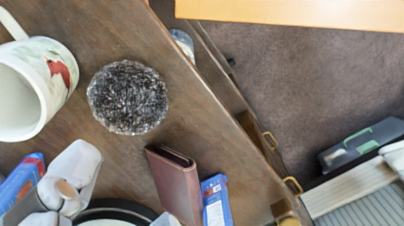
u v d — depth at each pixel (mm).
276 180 406
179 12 358
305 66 1134
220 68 644
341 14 362
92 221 392
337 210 1015
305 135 1295
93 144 370
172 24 596
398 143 935
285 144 1318
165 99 325
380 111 1241
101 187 406
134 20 296
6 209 299
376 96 1205
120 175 396
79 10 290
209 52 626
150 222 411
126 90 294
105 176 397
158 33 303
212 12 358
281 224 393
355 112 1241
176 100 341
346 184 1069
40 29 298
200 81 330
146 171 394
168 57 316
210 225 326
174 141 370
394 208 900
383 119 1261
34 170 354
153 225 118
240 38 1076
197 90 336
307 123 1264
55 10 290
